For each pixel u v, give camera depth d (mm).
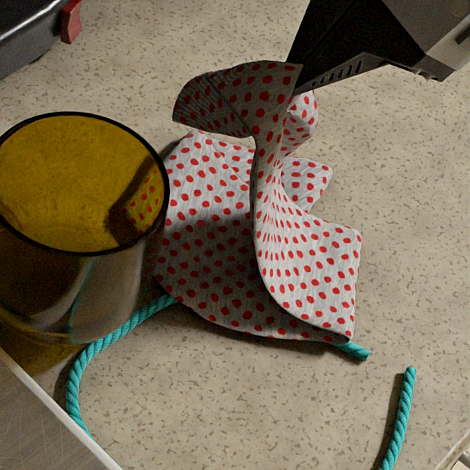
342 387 609
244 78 557
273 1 745
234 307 614
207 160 657
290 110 570
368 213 669
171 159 652
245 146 680
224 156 670
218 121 570
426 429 604
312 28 543
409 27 512
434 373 622
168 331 609
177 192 641
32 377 584
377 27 522
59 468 542
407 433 601
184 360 602
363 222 666
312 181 661
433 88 728
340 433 595
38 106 671
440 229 672
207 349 608
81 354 588
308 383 607
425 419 607
